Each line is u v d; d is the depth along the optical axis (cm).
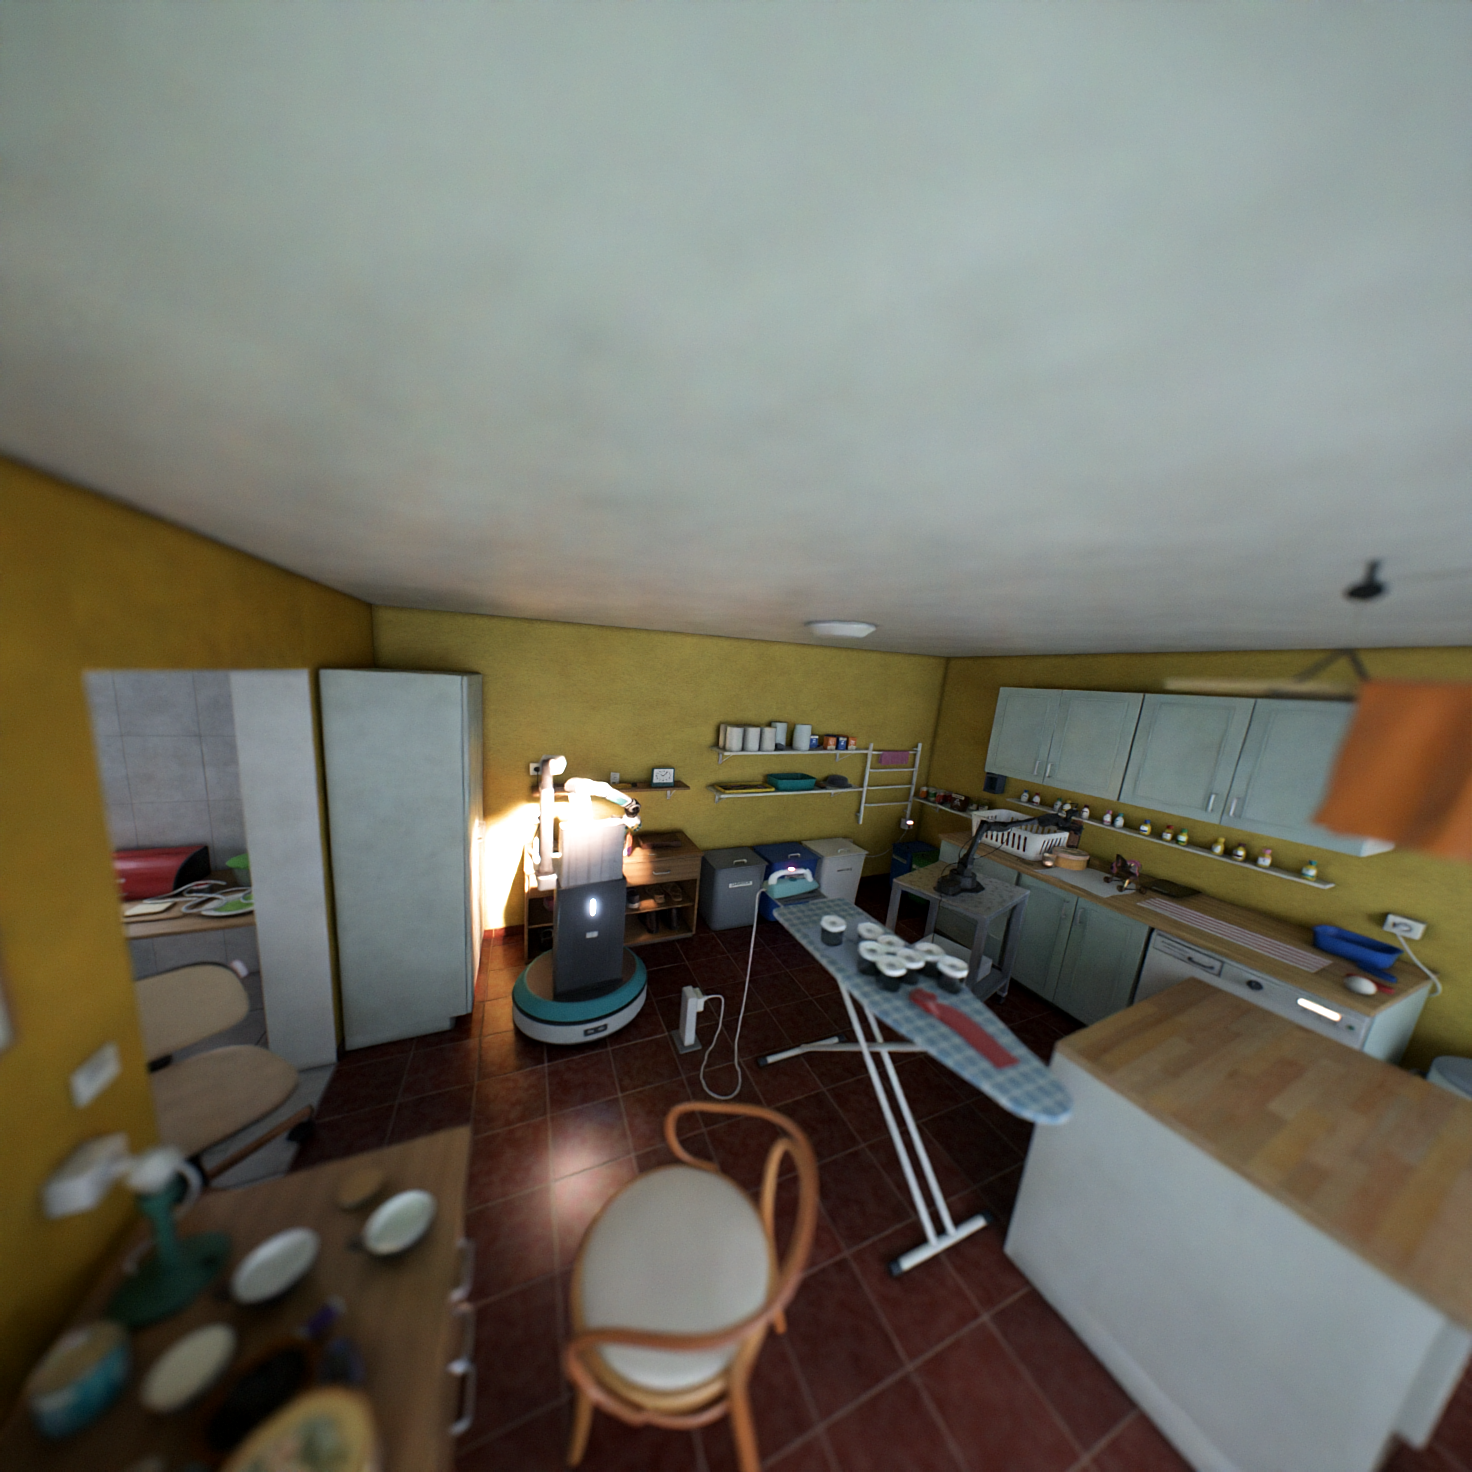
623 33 19.9
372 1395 69.6
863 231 28.0
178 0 19.6
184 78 22.3
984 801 347.4
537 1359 115.7
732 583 134.8
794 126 22.9
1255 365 37.3
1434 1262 82.3
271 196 27.9
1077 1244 125.5
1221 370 38.0
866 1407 110.9
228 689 222.9
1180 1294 106.7
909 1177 150.5
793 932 187.7
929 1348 121.4
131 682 210.0
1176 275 29.8
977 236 27.9
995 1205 156.1
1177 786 225.9
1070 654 302.1
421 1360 73.3
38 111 24.1
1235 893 231.4
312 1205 93.2
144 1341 73.7
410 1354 73.9
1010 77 20.6
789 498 69.7
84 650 82.3
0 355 45.1
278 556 132.0
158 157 26.0
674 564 115.5
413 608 243.9
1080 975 237.7
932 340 36.5
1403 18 18.2
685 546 98.8
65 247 32.3
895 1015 142.3
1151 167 23.8
